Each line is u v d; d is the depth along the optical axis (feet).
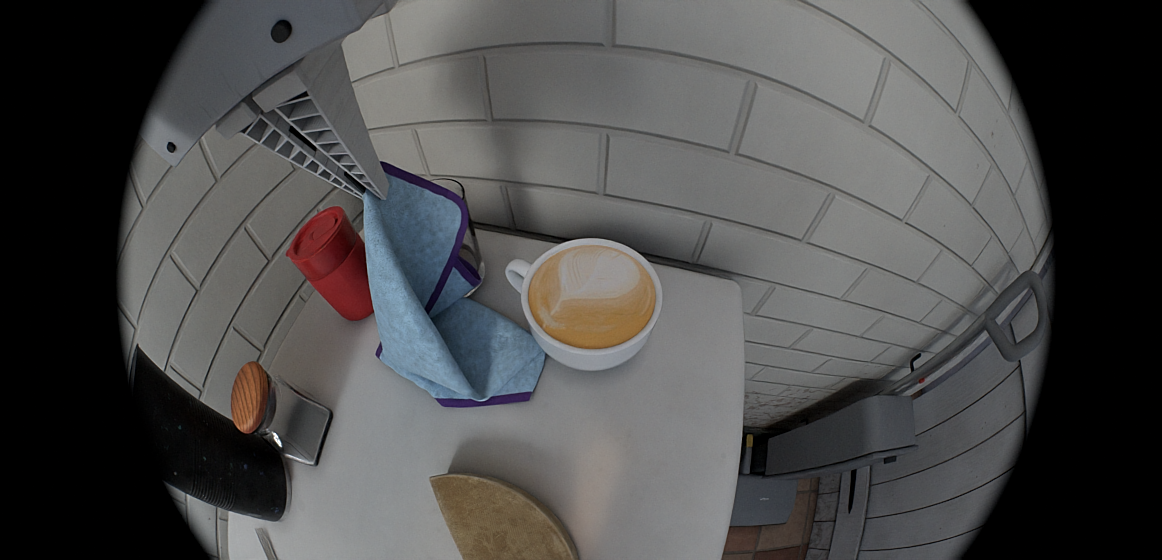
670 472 0.569
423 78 0.743
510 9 0.543
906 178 0.496
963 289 0.561
